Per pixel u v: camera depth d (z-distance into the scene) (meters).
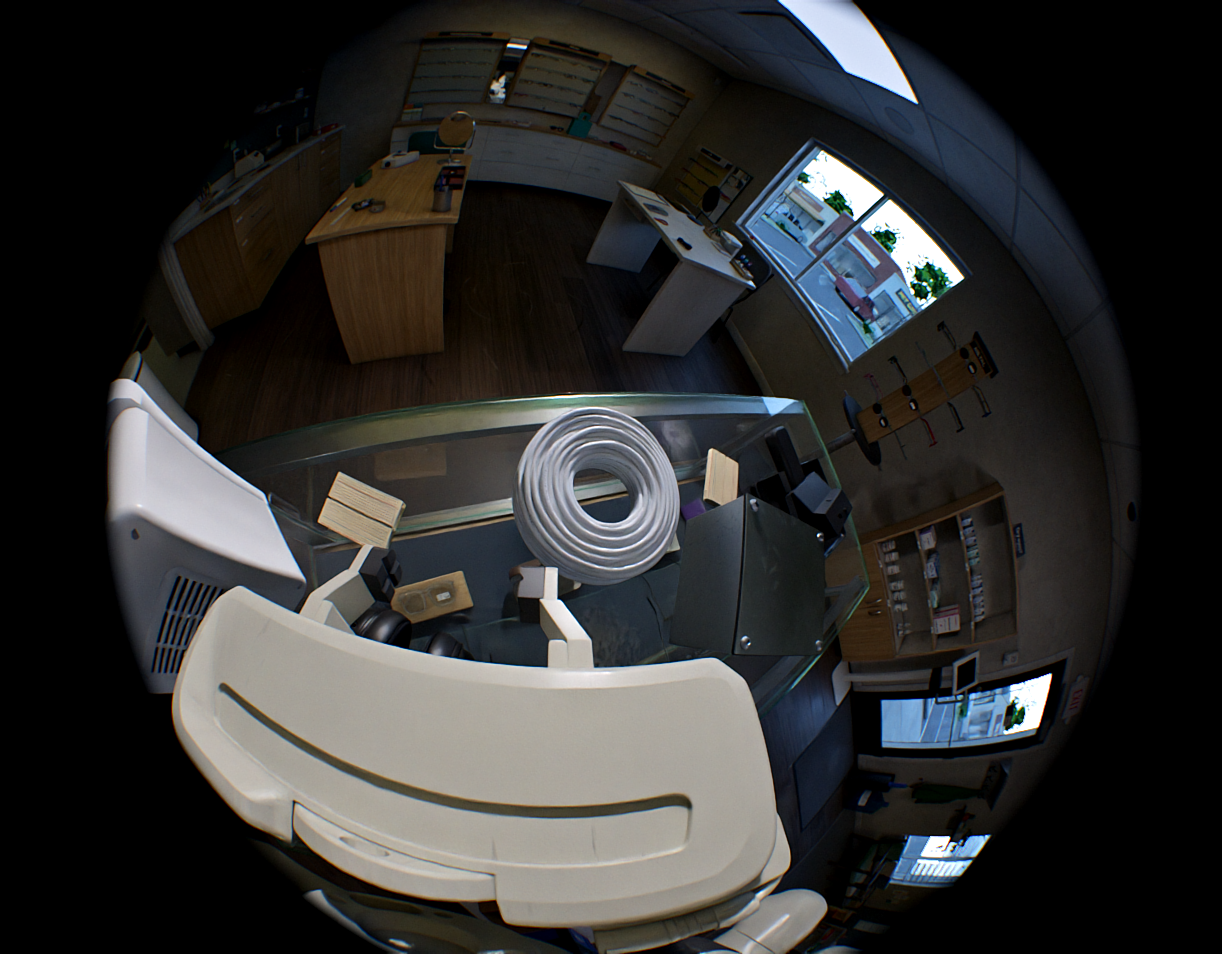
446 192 0.594
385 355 1.112
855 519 1.827
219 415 0.528
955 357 0.696
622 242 1.961
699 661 0.079
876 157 0.780
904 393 0.973
